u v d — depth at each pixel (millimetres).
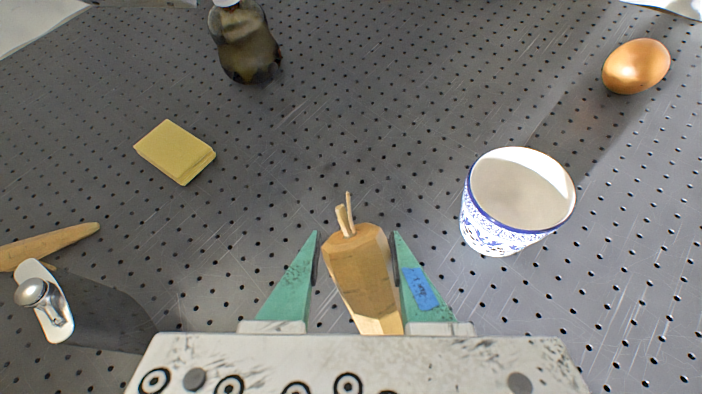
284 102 531
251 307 375
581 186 412
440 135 470
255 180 461
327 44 592
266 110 526
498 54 540
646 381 309
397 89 522
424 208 416
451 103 498
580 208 398
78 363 363
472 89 508
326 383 88
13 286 415
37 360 371
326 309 367
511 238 305
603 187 408
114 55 634
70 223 454
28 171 508
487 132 465
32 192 487
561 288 355
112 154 509
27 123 562
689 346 319
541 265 369
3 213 473
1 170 514
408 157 457
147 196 464
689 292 342
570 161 430
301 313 130
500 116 477
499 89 503
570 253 372
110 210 458
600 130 450
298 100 530
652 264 359
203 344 97
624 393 306
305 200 438
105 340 287
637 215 387
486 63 538
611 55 452
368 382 88
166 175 480
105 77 604
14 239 450
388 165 453
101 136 531
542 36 552
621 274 357
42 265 286
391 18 612
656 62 416
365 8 635
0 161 524
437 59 547
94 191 477
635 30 538
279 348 96
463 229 370
